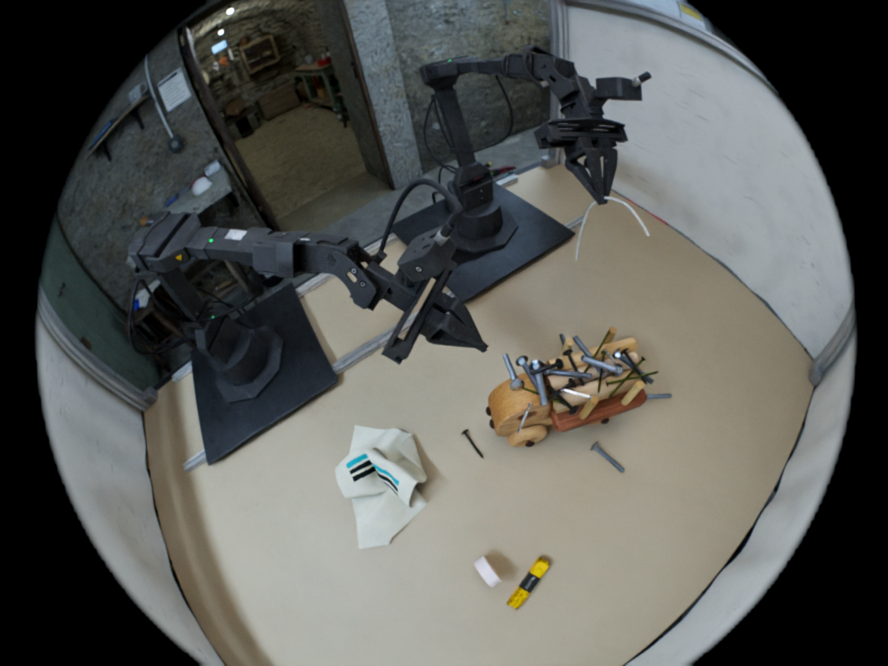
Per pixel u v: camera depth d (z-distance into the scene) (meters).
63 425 0.331
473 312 0.758
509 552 0.476
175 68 0.897
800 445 0.412
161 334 1.797
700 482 0.471
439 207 0.961
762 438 0.475
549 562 0.443
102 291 1.359
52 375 0.336
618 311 0.704
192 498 0.577
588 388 0.454
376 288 0.370
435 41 1.730
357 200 2.408
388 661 0.380
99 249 1.209
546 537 0.481
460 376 0.673
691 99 0.533
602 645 0.347
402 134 2.107
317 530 0.530
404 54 1.702
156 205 1.375
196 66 1.011
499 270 0.784
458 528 0.511
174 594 0.406
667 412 0.560
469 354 0.698
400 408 0.651
